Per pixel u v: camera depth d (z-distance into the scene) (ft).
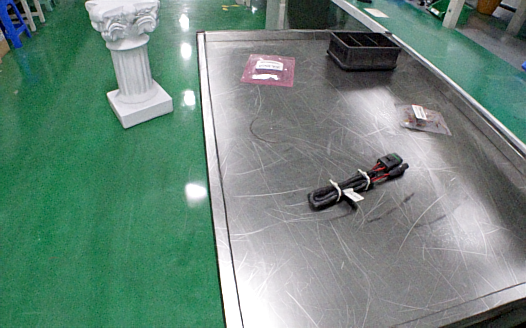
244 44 2.641
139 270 3.814
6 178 4.772
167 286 3.690
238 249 1.209
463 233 1.291
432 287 1.100
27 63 8.070
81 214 4.373
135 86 5.672
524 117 2.106
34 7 12.432
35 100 6.597
